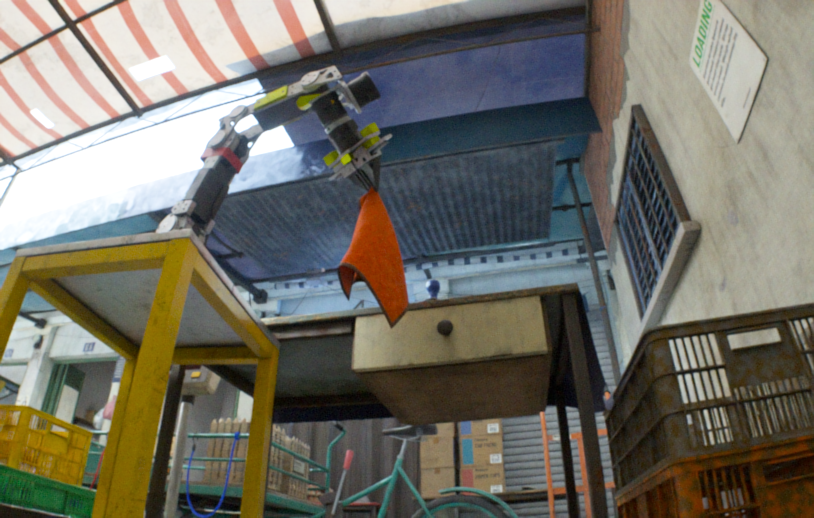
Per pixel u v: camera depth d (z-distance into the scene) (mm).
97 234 4286
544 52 2917
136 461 500
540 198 3935
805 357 723
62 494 1344
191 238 674
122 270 686
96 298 826
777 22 917
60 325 6703
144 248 671
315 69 3026
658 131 1905
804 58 852
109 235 4389
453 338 912
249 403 5327
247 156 1037
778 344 750
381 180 3605
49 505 1283
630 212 2528
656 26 1673
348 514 4338
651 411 855
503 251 4710
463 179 3636
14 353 6929
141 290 799
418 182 3643
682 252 1743
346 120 953
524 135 3002
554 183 3868
